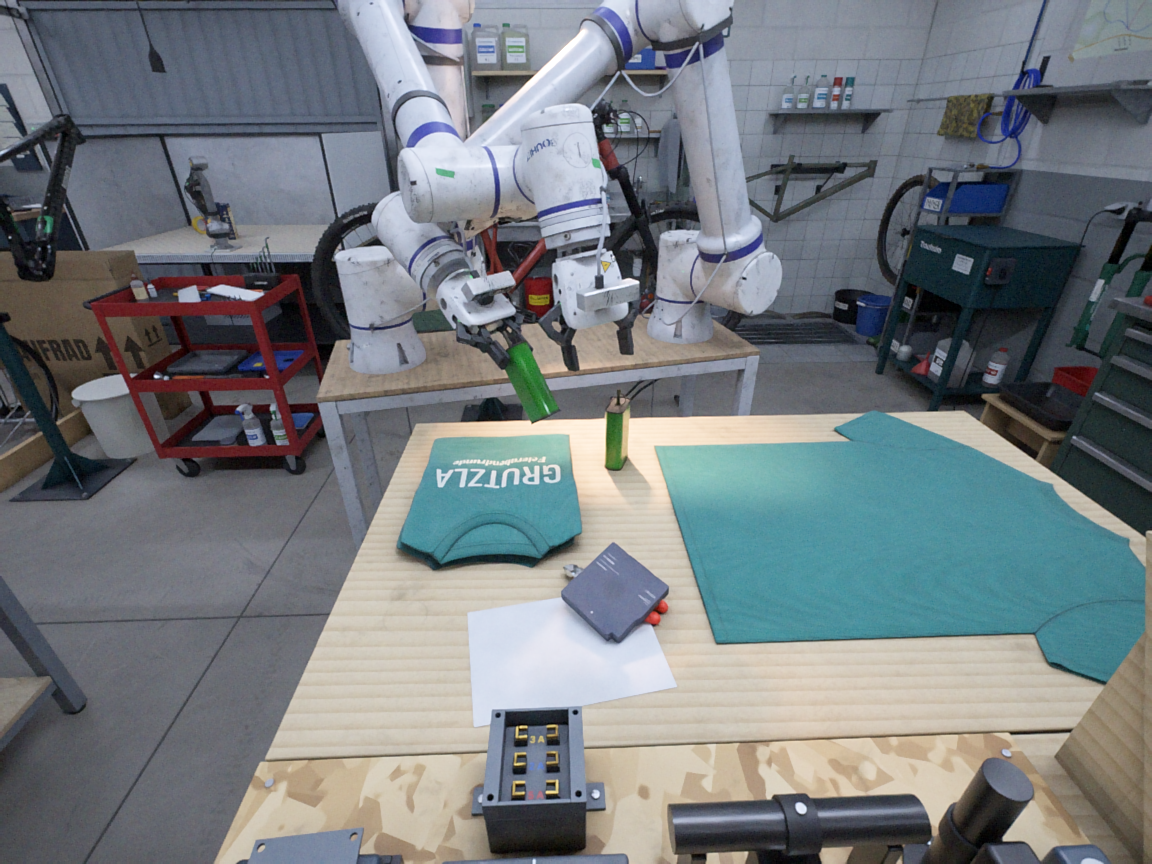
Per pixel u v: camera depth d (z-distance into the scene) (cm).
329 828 50.7
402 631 72.6
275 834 50.3
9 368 228.2
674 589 78.8
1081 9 271.0
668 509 95.1
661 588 72.8
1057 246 264.7
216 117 385.6
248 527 227.5
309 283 446.1
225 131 391.8
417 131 81.1
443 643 70.9
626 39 110.2
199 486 253.6
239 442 261.7
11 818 132.3
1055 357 289.6
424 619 74.4
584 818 46.6
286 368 242.4
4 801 135.7
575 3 365.0
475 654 69.3
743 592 77.6
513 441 109.7
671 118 399.7
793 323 452.6
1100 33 261.8
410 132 81.8
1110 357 197.3
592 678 66.2
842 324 449.0
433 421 307.4
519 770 49.2
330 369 144.6
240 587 198.0
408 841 49.8
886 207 406.6
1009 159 316.1
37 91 378.2
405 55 87.5
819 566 82.1
